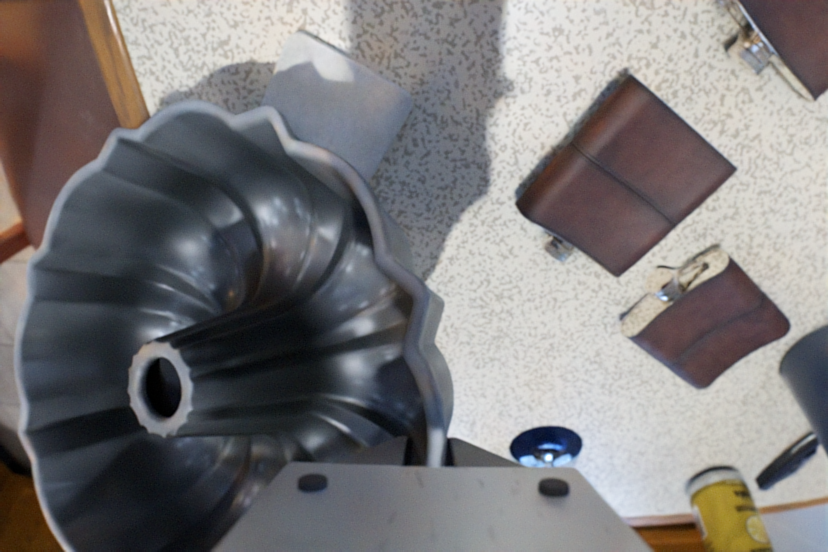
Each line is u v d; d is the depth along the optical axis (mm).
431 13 249
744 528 404
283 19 256
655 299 334
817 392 325
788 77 236
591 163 263
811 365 338
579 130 266
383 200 317
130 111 293
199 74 277
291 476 94
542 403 425
